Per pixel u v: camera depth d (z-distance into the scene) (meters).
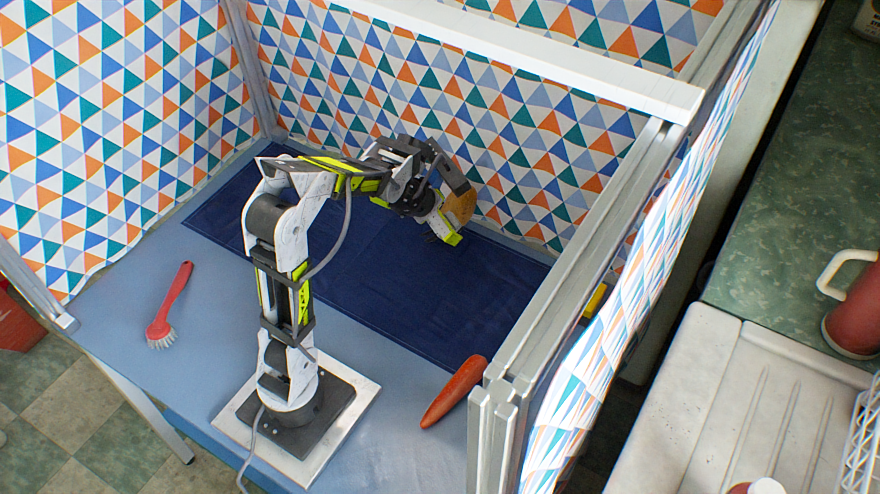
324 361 1.158
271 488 1.516
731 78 0.608
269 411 1.043
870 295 0.837
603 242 0.479
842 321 0.895
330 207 1.405
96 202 1.233
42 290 1.169
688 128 0.579
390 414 1.112
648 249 0.593
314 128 1.473
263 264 0.889
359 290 1.270
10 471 1.794
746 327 0.950
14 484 1.771
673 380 0.902
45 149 1.105
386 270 1.297
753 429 0.869
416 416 1.109
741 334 0.949
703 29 0.834
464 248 1.325
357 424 1.100
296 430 1.065
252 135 1.527
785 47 0.952
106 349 1.207
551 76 0.592
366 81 1.269
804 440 0.858
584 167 1.108
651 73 0.572
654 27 0.873
